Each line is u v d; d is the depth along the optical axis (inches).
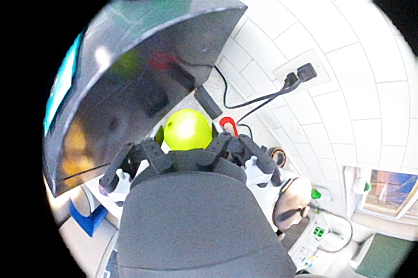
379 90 3.38
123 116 4.08
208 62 7.77
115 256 21.63
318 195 18.54
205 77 10.65
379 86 3.20
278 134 16.86
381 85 3.01
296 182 7.73
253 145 4.42
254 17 5.22
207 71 9.50
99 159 3.59
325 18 2.64
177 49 3.71
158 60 3.38
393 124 3.53
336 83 5.95
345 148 9.49
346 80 5.14
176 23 2.15
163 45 2.79
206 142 5.83
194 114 5.31
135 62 2.34
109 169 2.01
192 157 3.32
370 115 5.17
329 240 33.51
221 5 2.54
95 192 6.43
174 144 4.90
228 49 9.60
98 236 13.41
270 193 7.92
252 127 15.86
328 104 7.85
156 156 2.71
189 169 2.89
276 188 7.85
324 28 3.32
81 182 2.15
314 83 7.23
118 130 4.36
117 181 2.04
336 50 4.05
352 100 5.82
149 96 5.19
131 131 6.02
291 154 18.62
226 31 4.86
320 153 13.23
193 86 10.29
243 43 8.10
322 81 6.59
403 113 2.24
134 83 3.22
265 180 3.70
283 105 11.83
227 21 3.84
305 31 4.36
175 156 3.22
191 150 3.67
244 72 11.35
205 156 2.93
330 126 9.31
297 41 5.40
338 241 29.70
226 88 13.57
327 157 12.70
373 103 4.40
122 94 2.97
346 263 23.01
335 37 3.34
